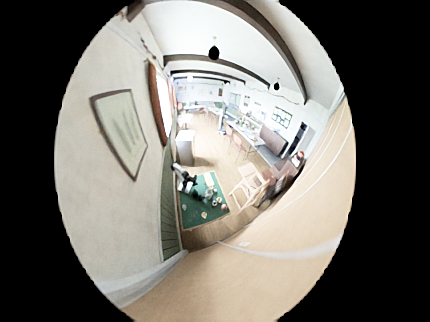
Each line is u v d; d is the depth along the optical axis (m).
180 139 1.896
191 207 1.018
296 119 1.801
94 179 0.122
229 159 2.738
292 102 1.743
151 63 0.553
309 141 1.352
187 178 0.925
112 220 0.170
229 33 0.556
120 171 0.318
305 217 0.136
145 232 0.401
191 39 0.788
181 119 3.383
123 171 0.347
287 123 2.304
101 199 0.142
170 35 0.558
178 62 1.924
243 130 2.718
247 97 4.413
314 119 0.968
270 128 3.136
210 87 6.442
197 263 0.427
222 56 1.513
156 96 0.912
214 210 1.000
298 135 3.324
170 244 0.719
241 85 4.541
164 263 0.383
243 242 0.497
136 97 0.494
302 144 1.561
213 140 3.539
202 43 0.948
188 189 1.188
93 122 0.111
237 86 4.973
